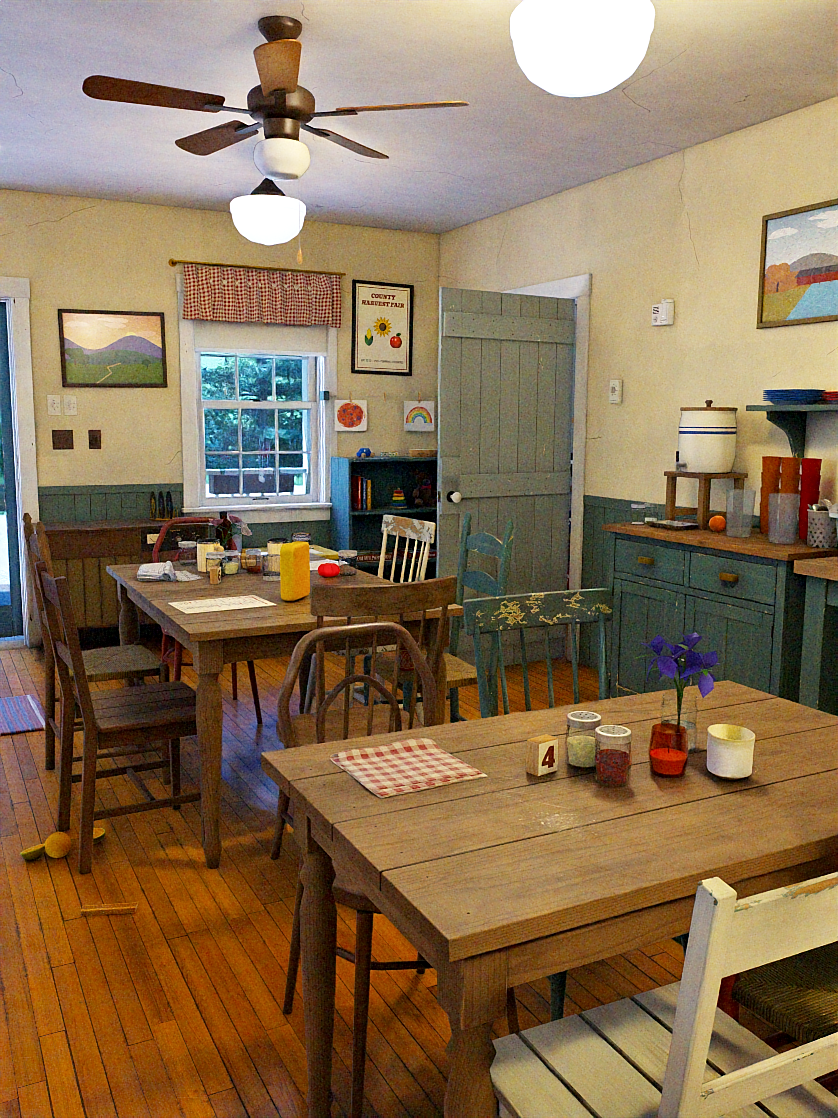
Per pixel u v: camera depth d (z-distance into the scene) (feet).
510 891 4.148
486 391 16.552
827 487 12.760
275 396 20.796
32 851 9.740
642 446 15.990
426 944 4.344
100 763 12.567
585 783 5.382
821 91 12.102
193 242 19.271
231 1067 6.715
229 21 10.083
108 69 11.505
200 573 12.482
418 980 7.769
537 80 8.108
